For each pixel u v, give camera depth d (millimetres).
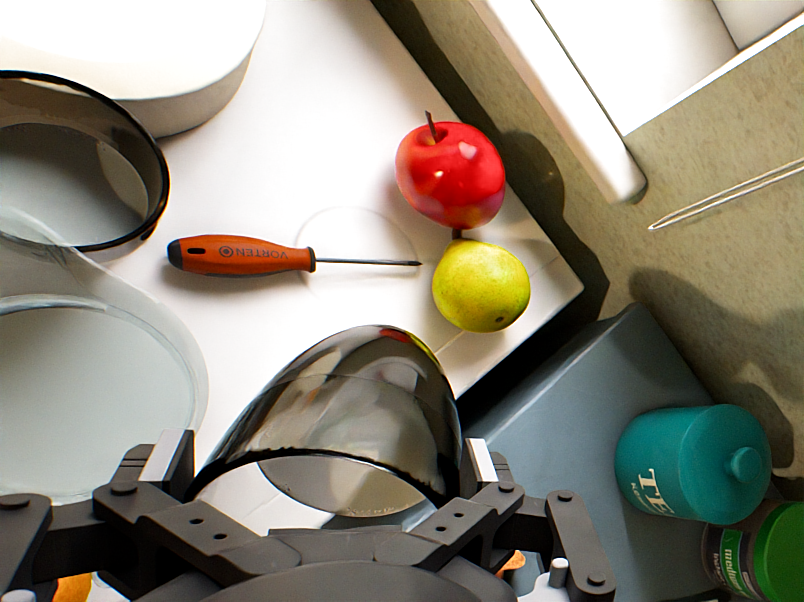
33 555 156
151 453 197
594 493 612
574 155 586
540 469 578
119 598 417
